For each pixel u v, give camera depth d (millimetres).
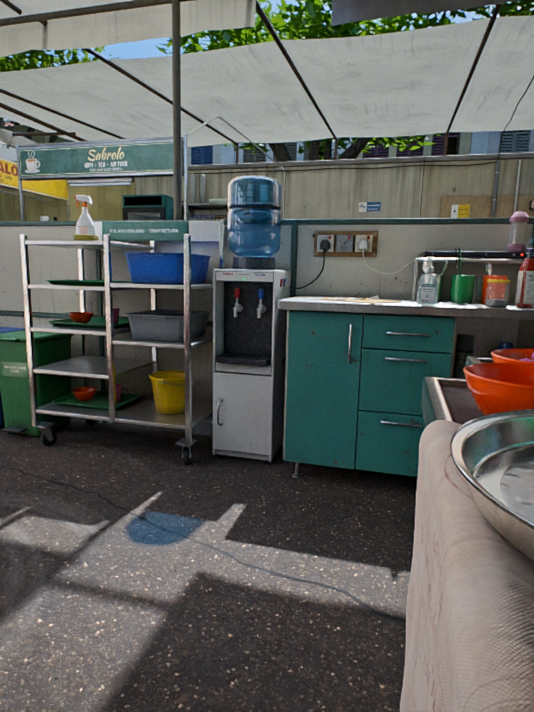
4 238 3045
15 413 2771
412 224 2399
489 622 222
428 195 5687
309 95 4133
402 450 2090
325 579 1542
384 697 1114
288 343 2147
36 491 2105
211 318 2762
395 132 5472
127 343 2356
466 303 1968
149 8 2674
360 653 1242
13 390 2743
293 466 2443
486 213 5540
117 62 3512
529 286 1907
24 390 2722
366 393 2091
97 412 2541
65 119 5125
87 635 1281
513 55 3297
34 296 3056
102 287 2343
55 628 1303
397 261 2445
